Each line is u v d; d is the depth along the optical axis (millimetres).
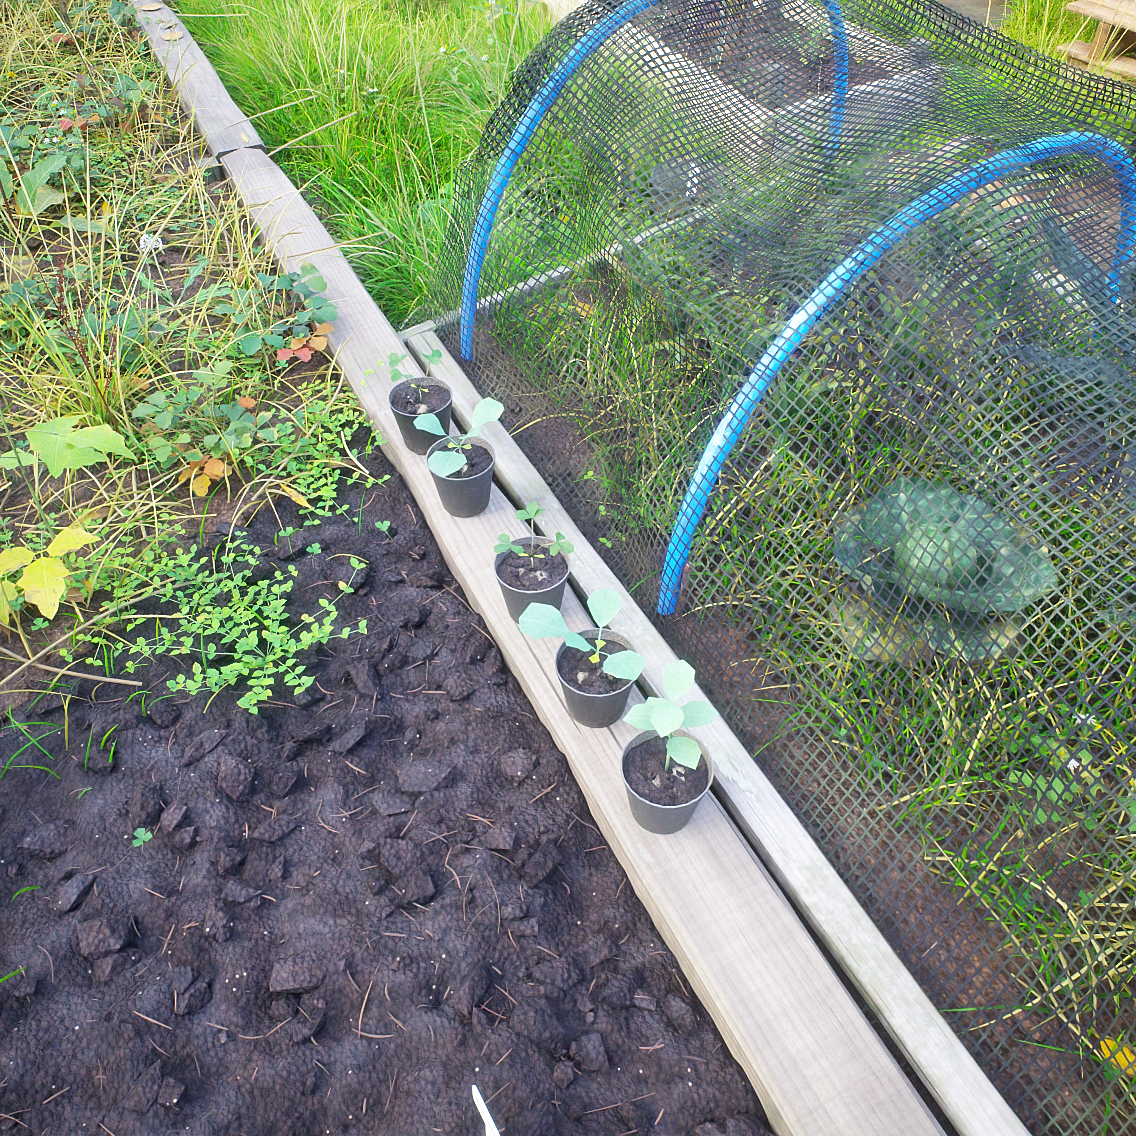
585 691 979
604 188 2191
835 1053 803
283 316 1591
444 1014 863
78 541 1097
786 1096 781
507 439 1410
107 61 2596
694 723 837
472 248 1449
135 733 1058
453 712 1102
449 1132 789
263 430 1344
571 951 915
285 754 1057
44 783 1035
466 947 897
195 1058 852
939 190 1024
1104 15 2429
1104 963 872
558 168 2267
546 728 1070
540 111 1378
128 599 1228
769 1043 809
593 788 987
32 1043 844
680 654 1145
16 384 1553
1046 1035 856
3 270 1788
